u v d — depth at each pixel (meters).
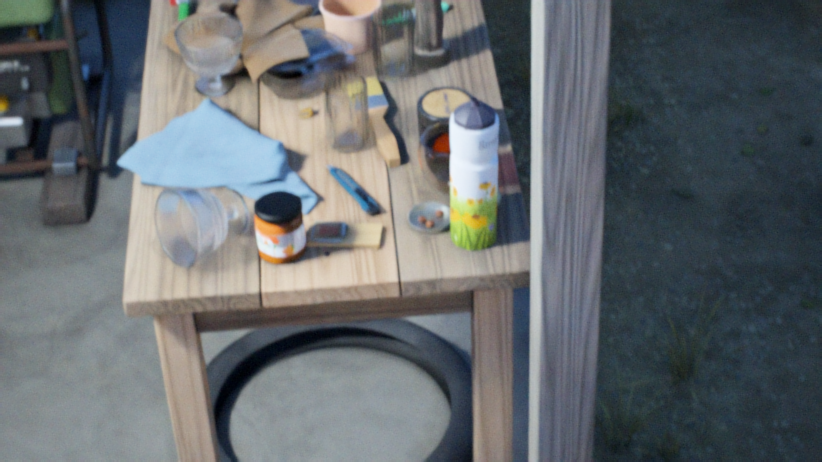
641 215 3.588
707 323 3.308
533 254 2.161
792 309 3.330
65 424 3.148
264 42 2.606
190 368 2.354
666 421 3.099
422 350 3.188
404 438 3.090
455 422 3.024
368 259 2.269
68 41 3.433
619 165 3.732
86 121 3.555
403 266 2.255
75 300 3.433
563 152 2.002
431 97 2.442
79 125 3.828
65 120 3.847
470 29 2.721
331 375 3.230
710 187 3.656
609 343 3.275
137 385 3.227
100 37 3.943
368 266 2.258
